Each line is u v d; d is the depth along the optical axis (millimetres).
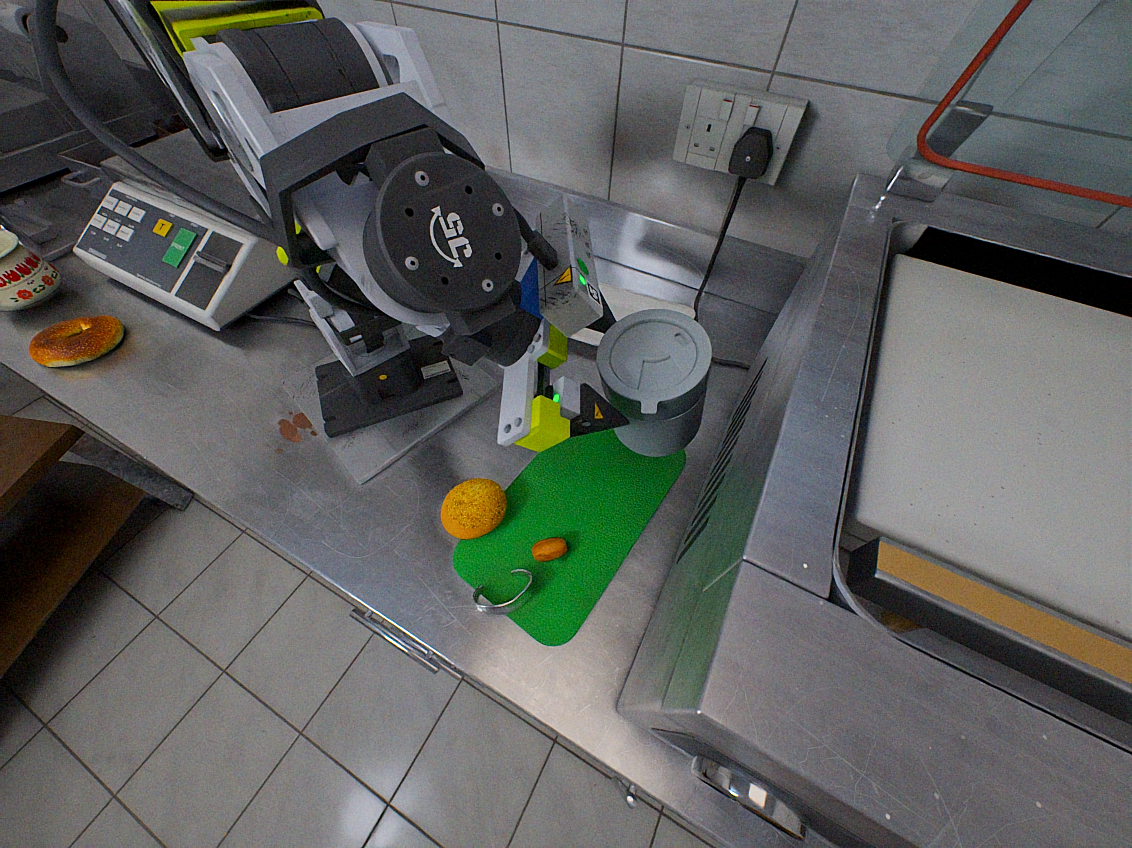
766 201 605
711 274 705
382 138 154
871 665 156
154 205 671
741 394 537
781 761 140
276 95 171
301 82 176
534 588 442
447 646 413
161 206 667
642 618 432
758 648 159
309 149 153
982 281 327
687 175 630
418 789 1032
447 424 560
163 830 980
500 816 1007
